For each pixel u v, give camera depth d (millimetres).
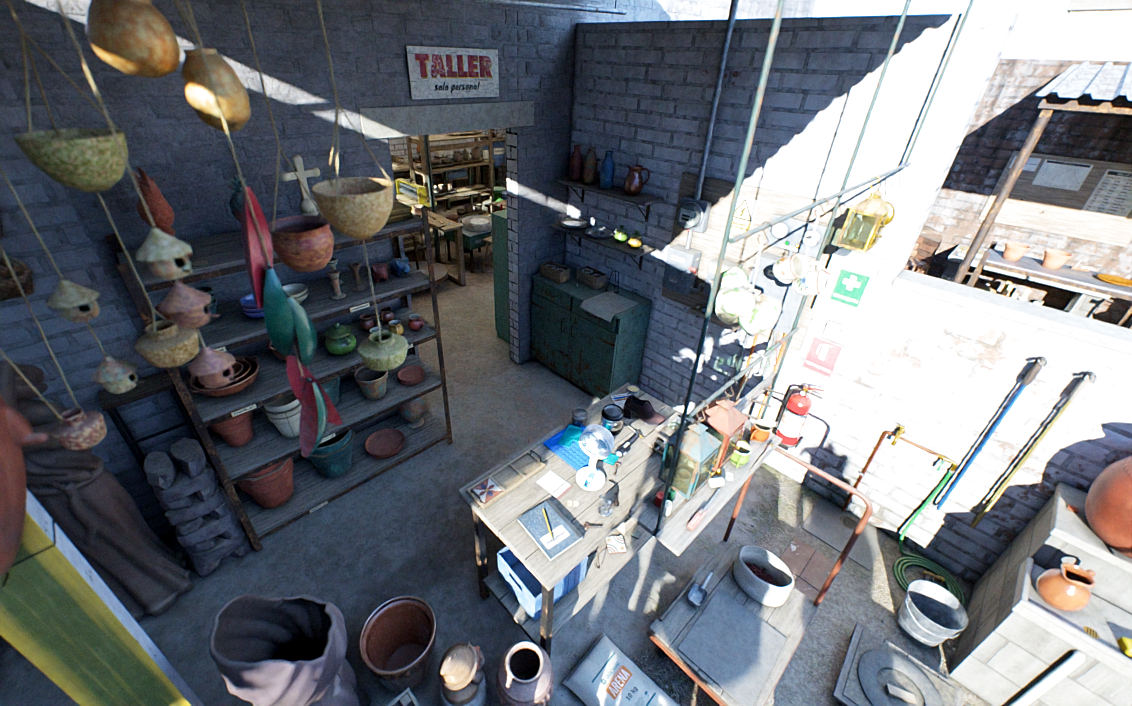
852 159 1604
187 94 939
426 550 2757
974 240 3429
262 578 2582
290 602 1708
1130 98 2703
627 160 3415
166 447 2579
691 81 2878
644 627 2422
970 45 1970
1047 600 1928
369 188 1062
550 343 4170
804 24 2363
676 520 1791
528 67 3209
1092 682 1853
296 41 2259
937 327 2392
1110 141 4257
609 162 3373
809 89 2444
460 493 2089
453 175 8522
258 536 2801
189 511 2369
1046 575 1938
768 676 2023
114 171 884
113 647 1259
